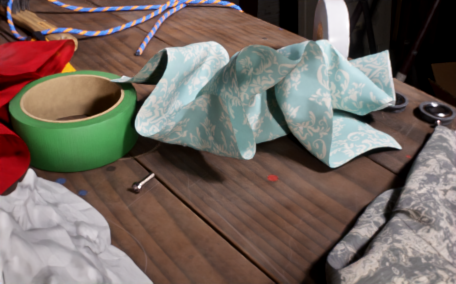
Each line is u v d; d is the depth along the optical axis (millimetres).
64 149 373
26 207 300
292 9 2542
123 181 378
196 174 387
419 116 470
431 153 375
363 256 289
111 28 641
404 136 439
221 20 671
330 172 393
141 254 316
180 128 393
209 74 451
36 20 624
